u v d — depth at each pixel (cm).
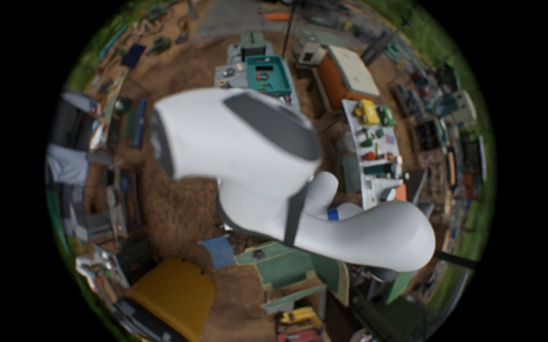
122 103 126.2
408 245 8.9
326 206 44.4
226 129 8.9
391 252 10.2
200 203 143.7
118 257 62.1
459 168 83.2
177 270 108.2
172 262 118.9
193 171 9.6
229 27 165.0
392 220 11.9
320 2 114.9
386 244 10.9
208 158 9.0
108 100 69.7
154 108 7.3
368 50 114.3
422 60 300.6
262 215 14.2
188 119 7.9
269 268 112.7
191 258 137.0
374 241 12.4
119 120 127.0
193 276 115.3
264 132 9.1
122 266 61.8
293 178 10.7
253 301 139.3
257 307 138.7
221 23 164.9
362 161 86.2
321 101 134.5
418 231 8.8
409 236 9.2
